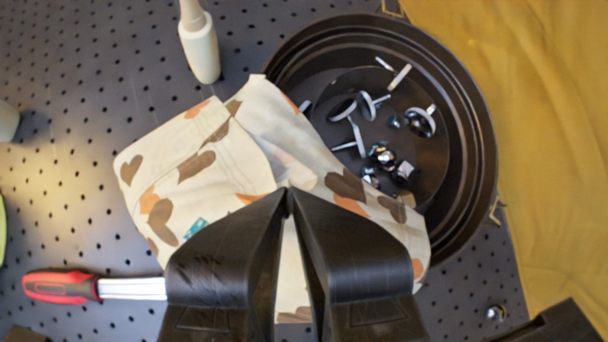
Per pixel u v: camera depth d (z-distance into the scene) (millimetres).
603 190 144
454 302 248
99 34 228
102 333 183
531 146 214
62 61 216
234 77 247
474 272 257
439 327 240
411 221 184
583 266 174
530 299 257
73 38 222
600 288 153
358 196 183
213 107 192
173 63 238
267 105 166
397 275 53
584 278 172
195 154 169
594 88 128
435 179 217
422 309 240
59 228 192
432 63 221
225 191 133
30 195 189
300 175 134
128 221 208
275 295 90
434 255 189
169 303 50
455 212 212
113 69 226
